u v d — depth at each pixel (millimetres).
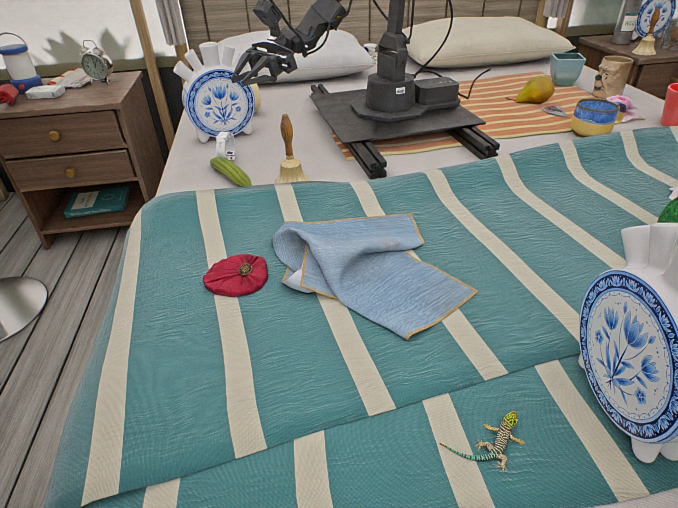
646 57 1784
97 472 502
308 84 1650
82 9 1856
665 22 1977
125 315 713
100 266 1755
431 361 615
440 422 544
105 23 1899
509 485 482
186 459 515
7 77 1950
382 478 492
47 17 1860
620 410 507
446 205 936
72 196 1979
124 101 1606
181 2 1813
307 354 633
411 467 501
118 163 1684
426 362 614
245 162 1146
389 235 852
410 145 1188
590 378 562
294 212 931
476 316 681
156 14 1912
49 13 1852
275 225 899
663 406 440
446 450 515
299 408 564
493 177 989
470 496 474
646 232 489
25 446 1157
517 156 1012
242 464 510
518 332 652
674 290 433
